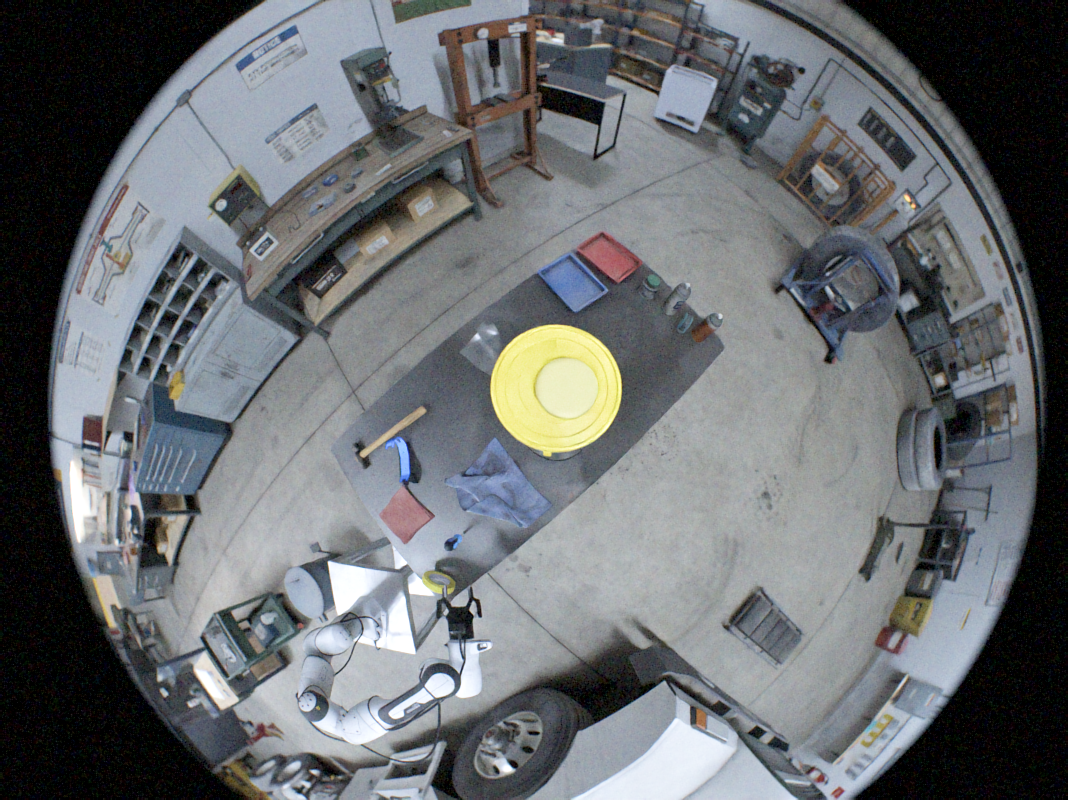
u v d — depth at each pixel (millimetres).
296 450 1867
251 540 1678
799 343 2137
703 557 1785
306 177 1280
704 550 1795
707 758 550
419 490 1031
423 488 1033
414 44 884
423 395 1101
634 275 1224
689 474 1903
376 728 361
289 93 645
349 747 1204
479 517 1018
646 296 1182
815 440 1962
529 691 1490
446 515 1016
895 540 1723
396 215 2049
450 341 1146
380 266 1947
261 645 1331
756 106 1960
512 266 2187
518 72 1578
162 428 985
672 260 2243
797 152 2059
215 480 1756
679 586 1743
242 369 1599
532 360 746
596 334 1162
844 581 1679
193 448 1395
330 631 623
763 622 1549
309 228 1247
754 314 2171
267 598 1444
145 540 1004
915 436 1678
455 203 2068
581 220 2305
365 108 1170
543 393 701
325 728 306
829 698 1285
